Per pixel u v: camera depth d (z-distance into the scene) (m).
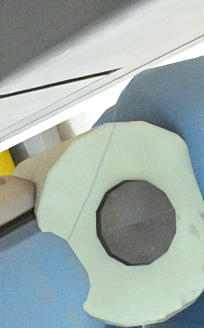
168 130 0.063
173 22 0.206
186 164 0.061
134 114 0.067
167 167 0.061
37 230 0.057
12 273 0.056
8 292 0.055
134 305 0.059
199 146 0.061
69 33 0.193
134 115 0.068
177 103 0.062
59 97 0.261
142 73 0.068
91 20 0.188
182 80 0.064
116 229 0.058
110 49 0.213
